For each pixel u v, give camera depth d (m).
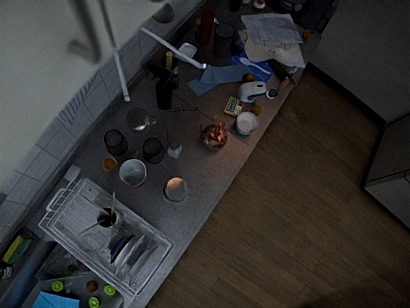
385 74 1.614
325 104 2.036
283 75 1.079
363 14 1.371
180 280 1.739
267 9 1.186
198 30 1.059
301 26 1.176
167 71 0.836
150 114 1.047
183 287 1.731
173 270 1.751
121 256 0.767
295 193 1.877
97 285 1.075
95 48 0.168
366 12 1.347
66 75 0.209
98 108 0.937
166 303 1.707
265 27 1.155
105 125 1.034
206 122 1.046
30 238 0.881
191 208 0.977
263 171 1.903
